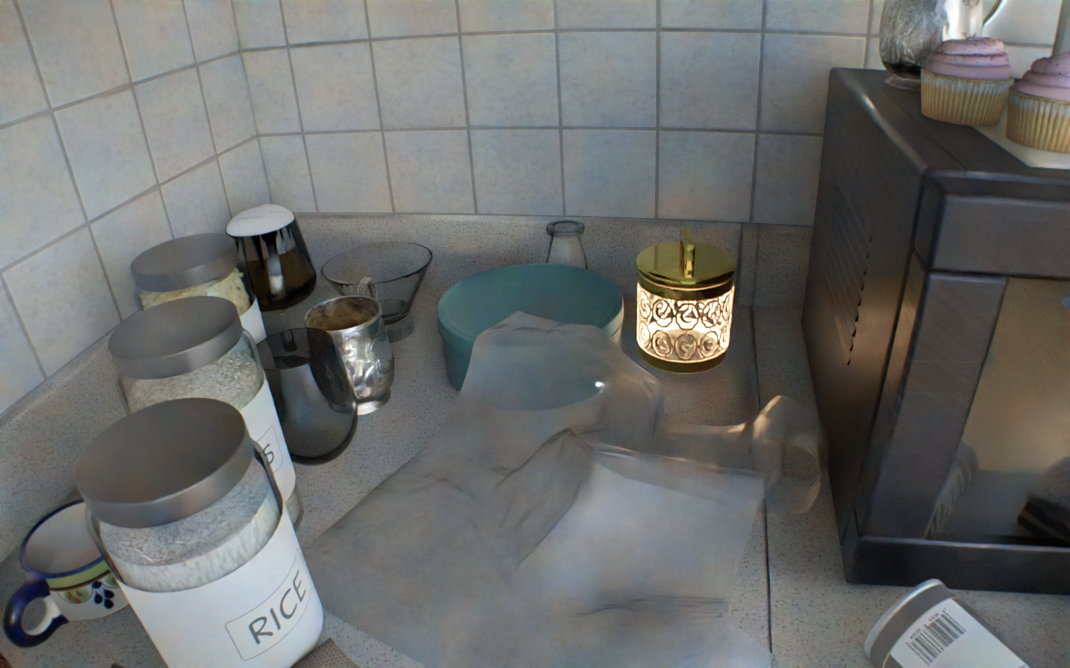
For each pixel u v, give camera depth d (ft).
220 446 1.166
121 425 1.229
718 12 2.343
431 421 2.272
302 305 3.045
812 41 2.325
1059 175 1.126
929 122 1.458
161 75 2.326
